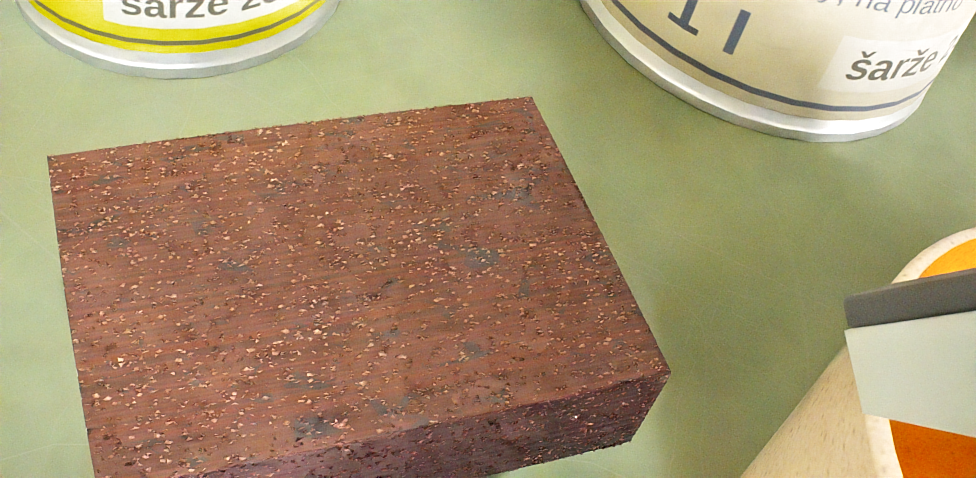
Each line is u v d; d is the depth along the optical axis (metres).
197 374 0.175
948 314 0.058
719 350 0.231
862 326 0.065
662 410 0.219
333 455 0.174
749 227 0.256
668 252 0.246
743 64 0.264
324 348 0.183
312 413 0.175
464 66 0.272
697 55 0.269
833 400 0.141
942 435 0.199
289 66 0.261
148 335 0.178
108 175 0.197
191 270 0.187
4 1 0.258
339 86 0.260
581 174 0.256
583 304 0.199
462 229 0.205
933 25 0.255
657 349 0.196
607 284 0.203
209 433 0.169
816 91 0.266
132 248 0.188
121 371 0.172
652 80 0.281
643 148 0.266
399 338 0.187
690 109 0.278
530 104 0.230
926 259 0.146
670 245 0.247
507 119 0.225
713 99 0.275
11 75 0.243
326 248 0.196
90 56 0.247
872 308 0.064
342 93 0.258
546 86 0.273
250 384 0.176
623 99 0.275
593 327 0.196
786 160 0.273
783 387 0.228
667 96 0.279
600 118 0.269
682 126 0.273
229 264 0.190
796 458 0.148
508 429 0.188
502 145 0.220
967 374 0.056
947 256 0.150
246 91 0.253
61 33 0.247
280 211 0.199
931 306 0.059
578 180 0.255
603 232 0.246
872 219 0.266
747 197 0.262
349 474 0.181
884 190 0.273
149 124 0.241
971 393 0.056
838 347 0.238
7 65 0.244
